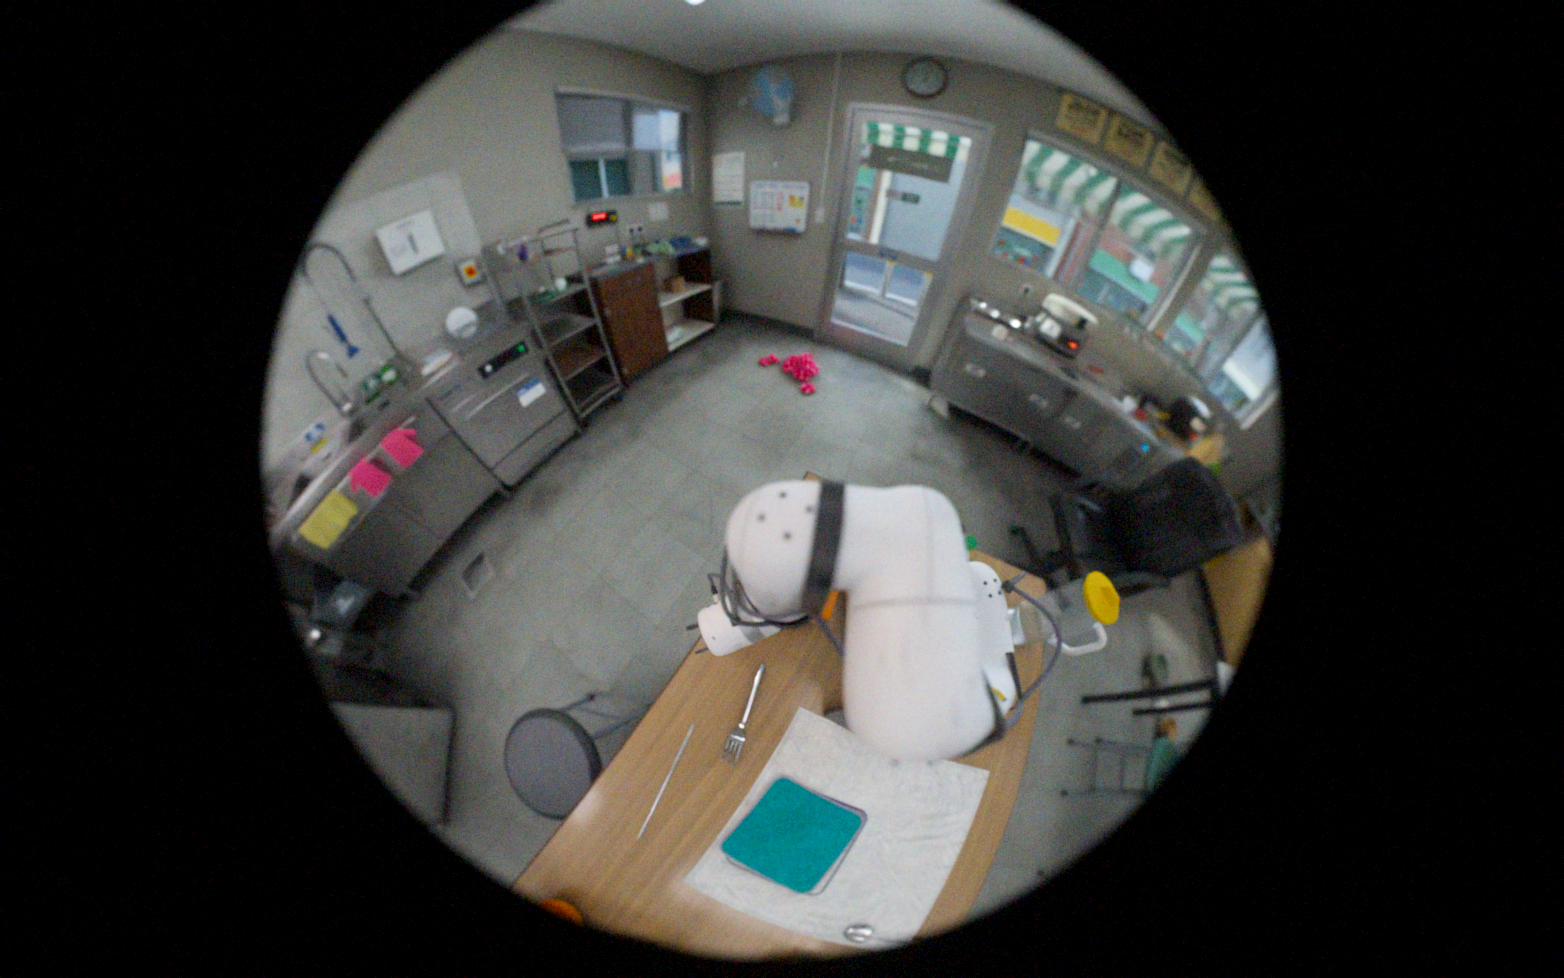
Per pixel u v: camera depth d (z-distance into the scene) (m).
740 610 0.320
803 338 2.836
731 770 0.281
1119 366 1.290
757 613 0.232
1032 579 0.499
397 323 0.678
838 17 0.502
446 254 0.761
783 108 1.226
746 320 3.092
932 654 0.098
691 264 2.321
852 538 0.143
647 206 1.750
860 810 0.230
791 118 1.367
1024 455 1.880
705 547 1.302
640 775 0.255
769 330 2.924
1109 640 0.841
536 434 1.373
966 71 0.627
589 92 0.770
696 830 0.203
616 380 1.840
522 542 1.183
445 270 0.801
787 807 0.237
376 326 0.575
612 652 0.925
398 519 0.676
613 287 1.537
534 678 0.769
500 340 0.954
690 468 1.616
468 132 0.453
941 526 0.142
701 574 1.210
